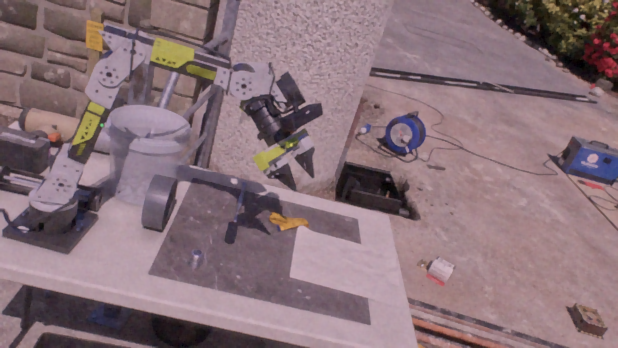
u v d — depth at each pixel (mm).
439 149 4423
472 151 4612
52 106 3055
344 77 2747
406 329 1143
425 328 2449
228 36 2277
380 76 6005
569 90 8729
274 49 2594
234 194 1437
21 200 1171
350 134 3274
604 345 2575
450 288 2646
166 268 1100
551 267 3132
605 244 3640
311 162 1091
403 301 1228
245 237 1274
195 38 2848
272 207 1431
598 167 4700
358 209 1561
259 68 1039
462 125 5231
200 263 1120
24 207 1152
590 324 2595
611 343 2606
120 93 3005
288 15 2512
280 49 2591
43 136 1342
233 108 2800
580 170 4732
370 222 1513
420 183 3696
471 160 4400
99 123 981
